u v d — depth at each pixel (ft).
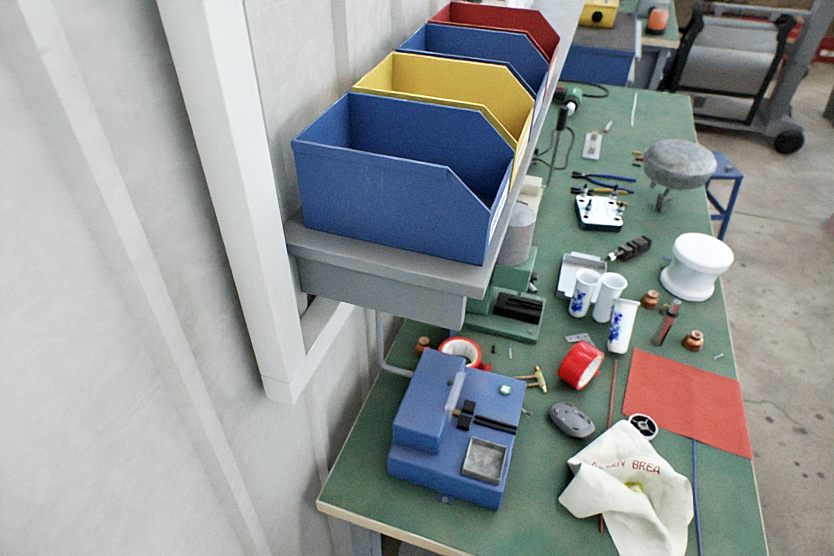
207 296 1.866
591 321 4.403
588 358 3.677
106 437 1.545
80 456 1.465
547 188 5.689
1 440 1.222
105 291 1.419
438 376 3.378
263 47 1.771
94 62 1.233
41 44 1.057
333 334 2.625
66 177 1.225
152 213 1.520
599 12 9.123
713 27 12.003
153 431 1.747
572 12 4.772
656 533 2.982
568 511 3.172
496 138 2.150
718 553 3.002
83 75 1.214
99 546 1.621
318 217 2.090
